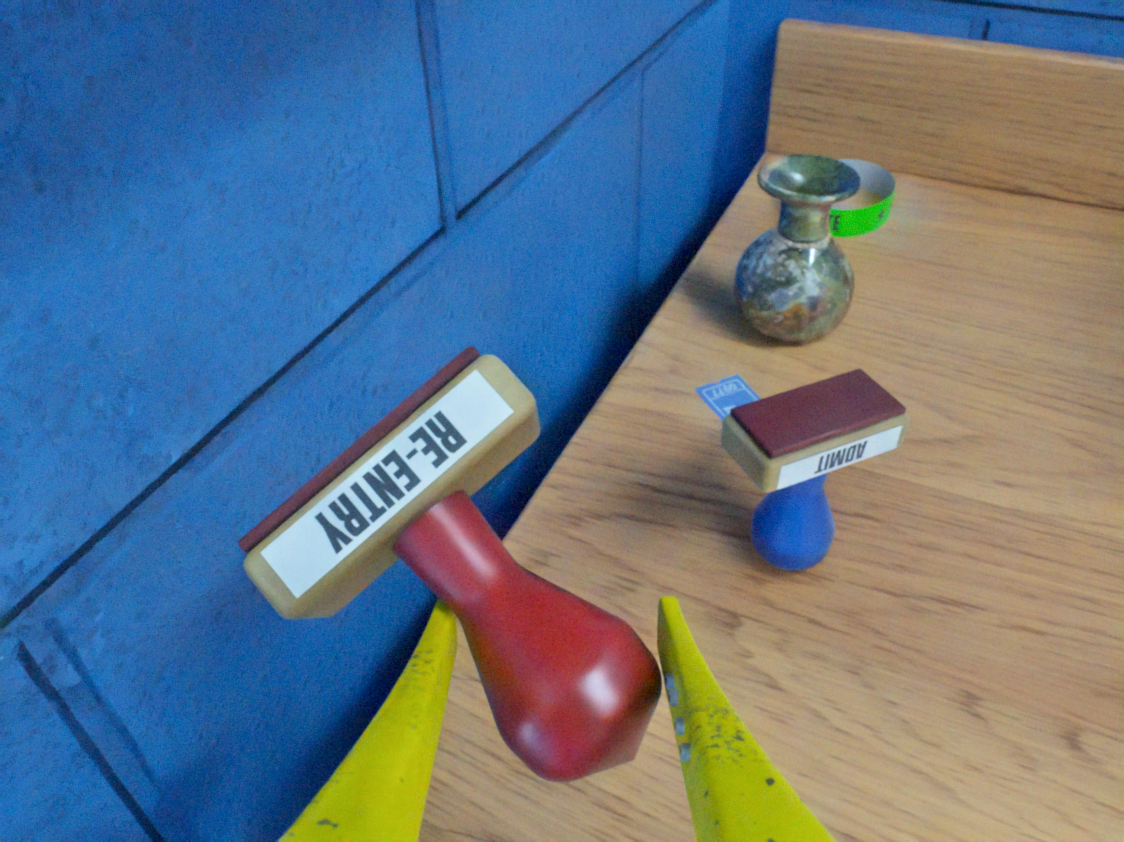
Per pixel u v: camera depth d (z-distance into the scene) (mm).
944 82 567
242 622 290
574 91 419
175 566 254
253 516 281
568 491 389
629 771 290
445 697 160
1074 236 544
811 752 293
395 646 396
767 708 306
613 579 351
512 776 290
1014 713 301
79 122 191
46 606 215
